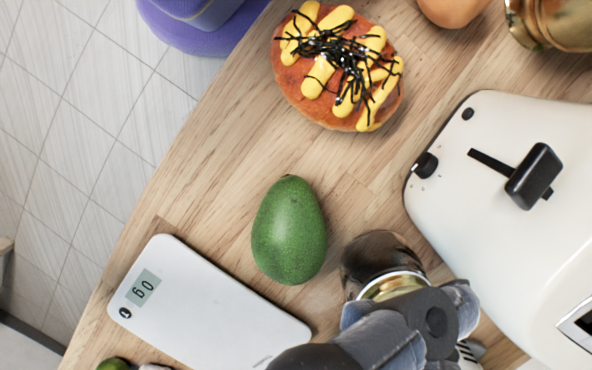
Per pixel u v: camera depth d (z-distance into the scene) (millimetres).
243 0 836
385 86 208
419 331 58
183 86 1115
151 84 1108
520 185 130
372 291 243
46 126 1151
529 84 262
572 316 126
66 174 1233
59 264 1414
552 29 196
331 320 365
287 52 204
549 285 122
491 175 184
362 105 217
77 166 1220
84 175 1236
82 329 381
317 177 299
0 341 1445
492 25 243
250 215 313
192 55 1074
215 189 303
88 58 1057
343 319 113
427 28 248
